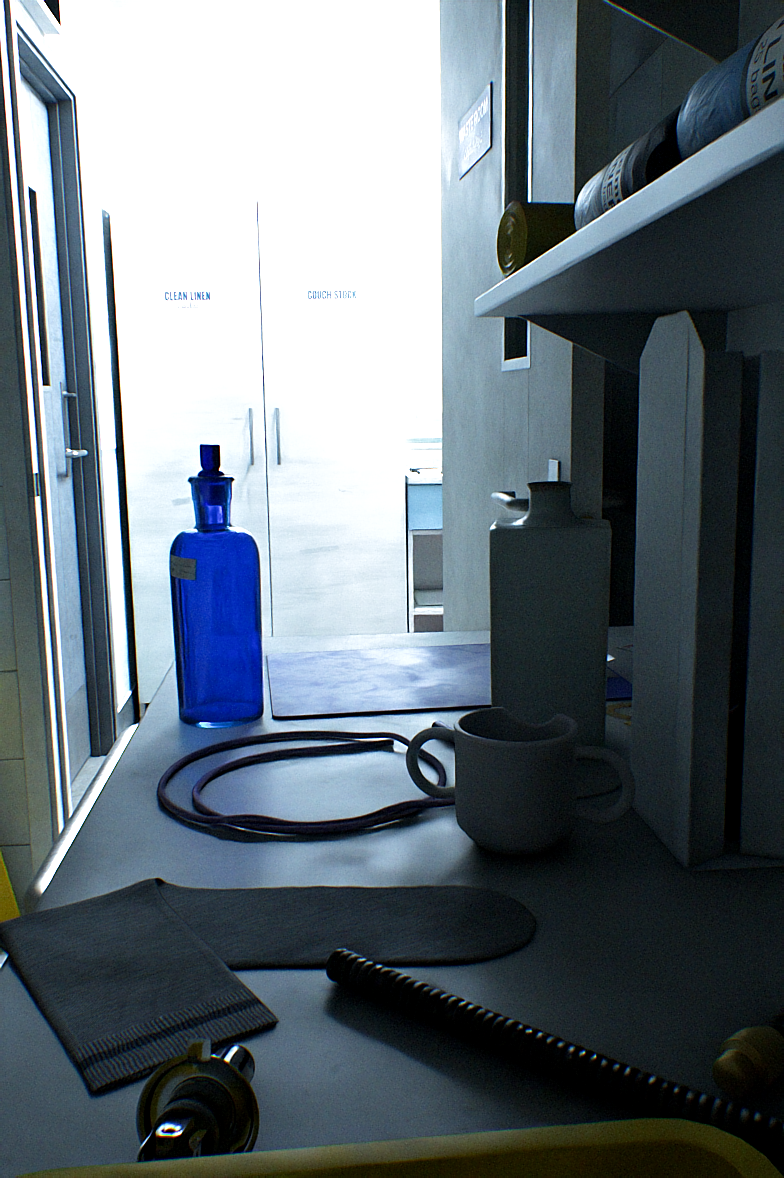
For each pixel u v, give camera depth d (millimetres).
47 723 2314
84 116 3387
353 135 4048
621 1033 441
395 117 4048
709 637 575
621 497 1457
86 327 3333
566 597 758
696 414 556
